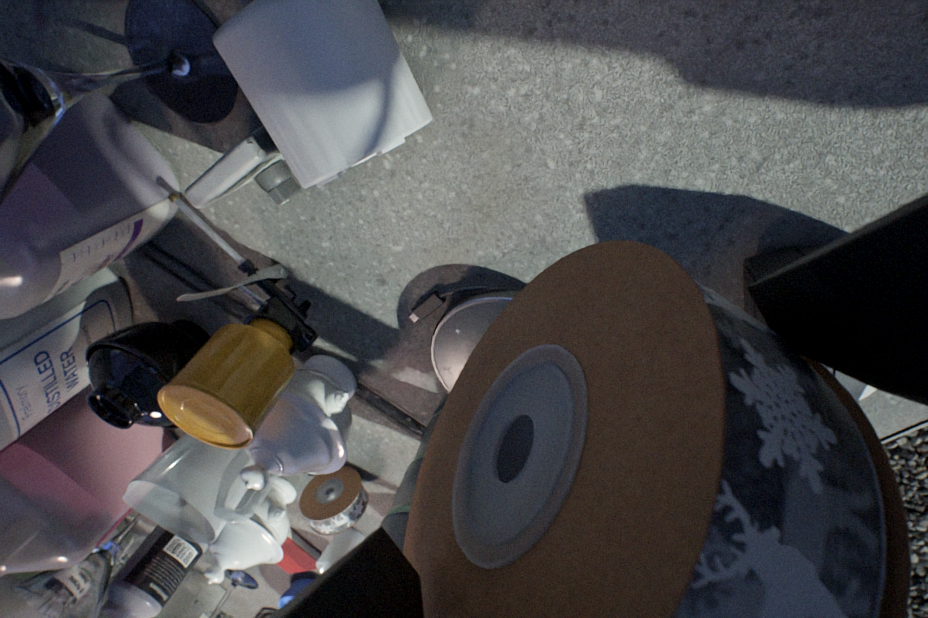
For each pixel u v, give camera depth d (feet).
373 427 1.665
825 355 0.207
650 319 0.192
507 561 0.198
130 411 1.404
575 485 0.186
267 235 1.314
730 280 1.004
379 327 1.384
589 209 1.008
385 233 1.195
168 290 1.575
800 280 0.192
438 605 0.232
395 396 1.536
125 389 1.396
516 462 0.290
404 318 1.336
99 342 1.411
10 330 1.326
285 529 1.935
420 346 1.379
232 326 1.145
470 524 0.238
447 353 1.252
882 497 0.179
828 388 0.198
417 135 1.028
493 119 0.963
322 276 1.339
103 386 1.398
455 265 1.187
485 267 1.164
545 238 1.075
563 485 0.192
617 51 0.836
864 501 0.167
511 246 1.111
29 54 1.210
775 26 0.756
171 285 1.556
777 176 0.871
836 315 0.185
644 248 0.217
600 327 0.219
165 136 1.228
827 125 0.807
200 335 1.614
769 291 0.216
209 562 2.946
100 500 1.843
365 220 1.191
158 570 2.483
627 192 0.966
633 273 0.216
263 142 0.909
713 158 0.886
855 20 0.724
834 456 0.167
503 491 0.232
